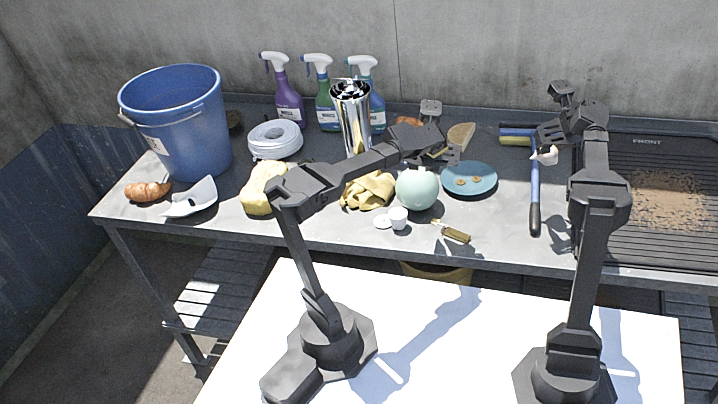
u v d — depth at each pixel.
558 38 1.583
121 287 2.454
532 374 1.126
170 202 1.590
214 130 1.562
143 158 1.755
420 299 1.325
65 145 2.315
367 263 2.098
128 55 1.937
